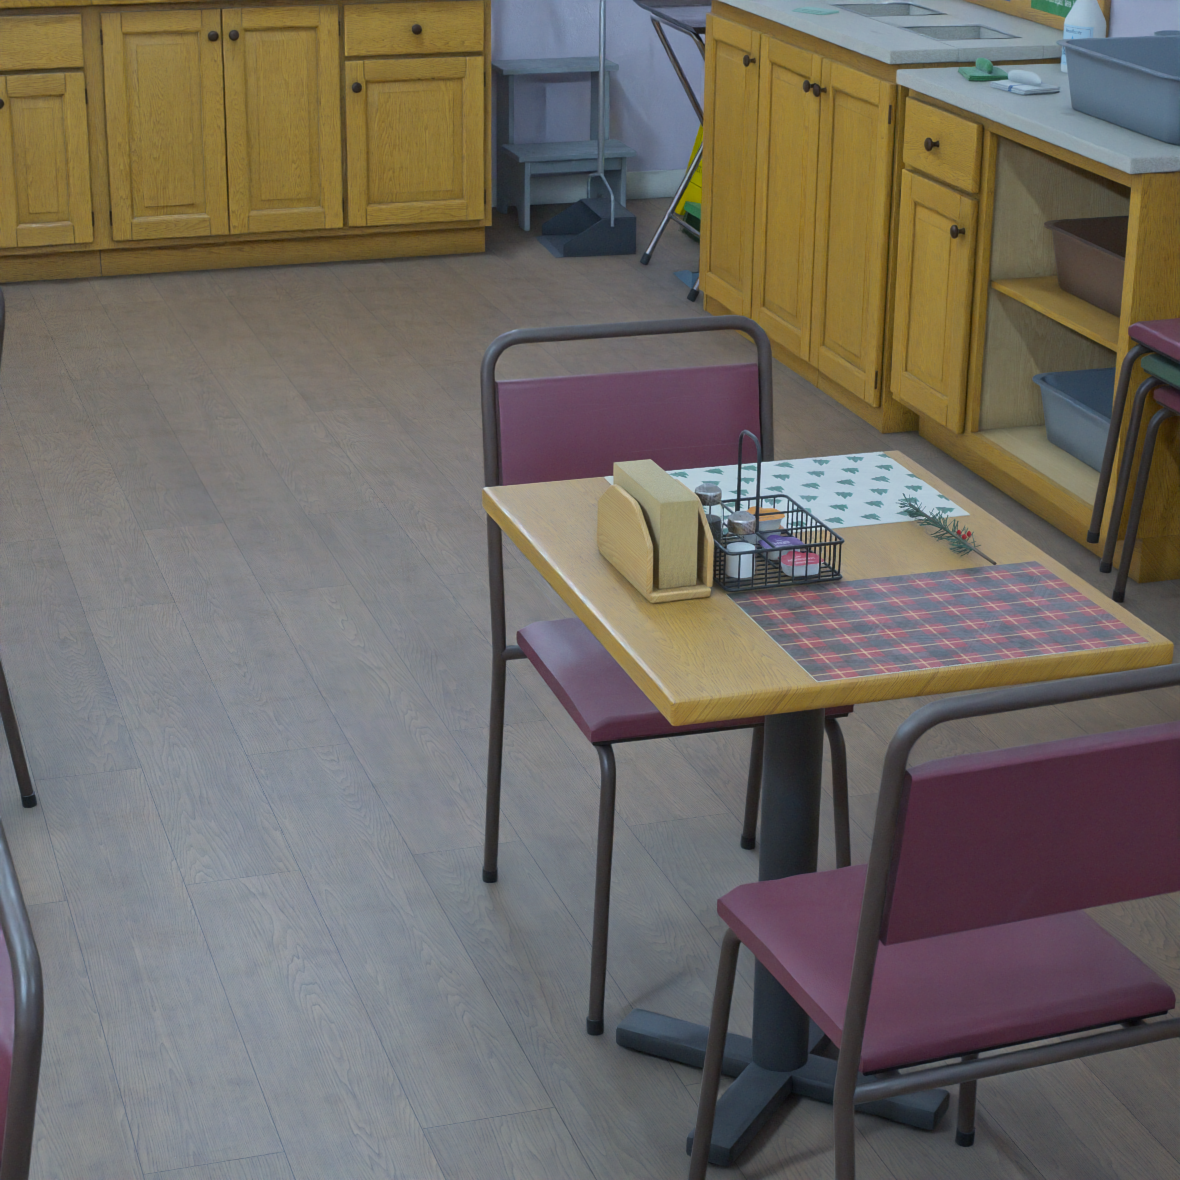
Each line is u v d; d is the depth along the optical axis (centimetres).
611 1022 352.6
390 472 583.0
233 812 414.0
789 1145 324.2
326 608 501.2
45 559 525.7
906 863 245.4
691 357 679.3
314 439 606.2
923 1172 318.7
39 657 475.4
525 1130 326.8
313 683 465.3
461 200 774.9
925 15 637.3
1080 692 243.0
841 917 285.8
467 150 769.6
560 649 360.0
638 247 801.2
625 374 369.3
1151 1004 272.5
